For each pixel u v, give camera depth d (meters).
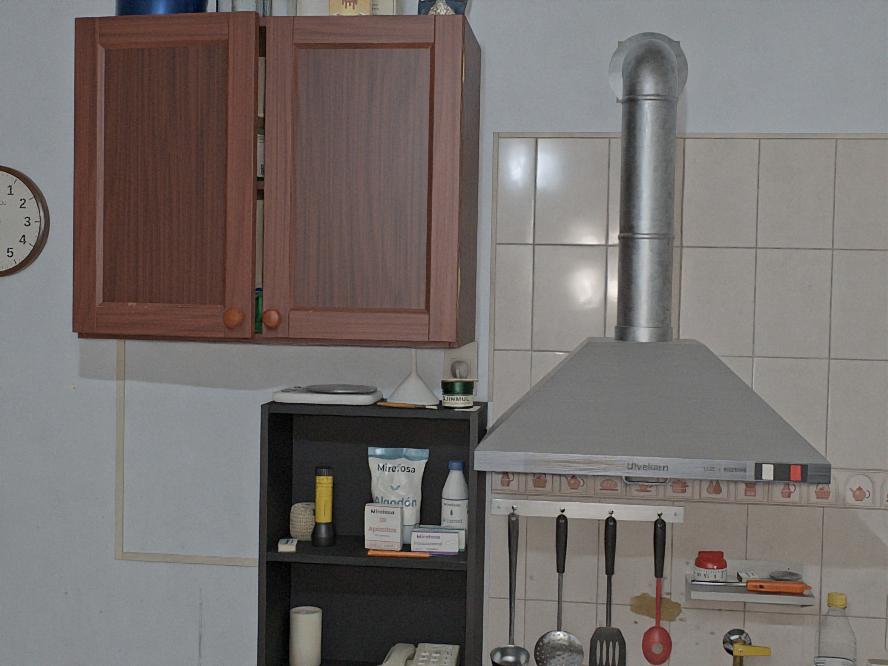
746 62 2.472
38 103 2.666
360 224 2.247
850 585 2.482
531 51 2.526
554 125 2.525
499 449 2.076
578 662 2.527
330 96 2.246
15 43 2.668
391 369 2.588
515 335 2.550
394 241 2.240
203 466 2.649
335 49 2.241
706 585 2.428
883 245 2.449
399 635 2.600
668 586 2.529
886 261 2.450
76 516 2.690
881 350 2.457
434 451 2.576
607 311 2.524
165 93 2.262
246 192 2.220
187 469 2.654
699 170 2.490
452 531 2.438
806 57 2.456
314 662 2.562
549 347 2.542
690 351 2.258
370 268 2.248
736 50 2.473
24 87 2.669
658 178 2.340
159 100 2.265
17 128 2.675
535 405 2.162
